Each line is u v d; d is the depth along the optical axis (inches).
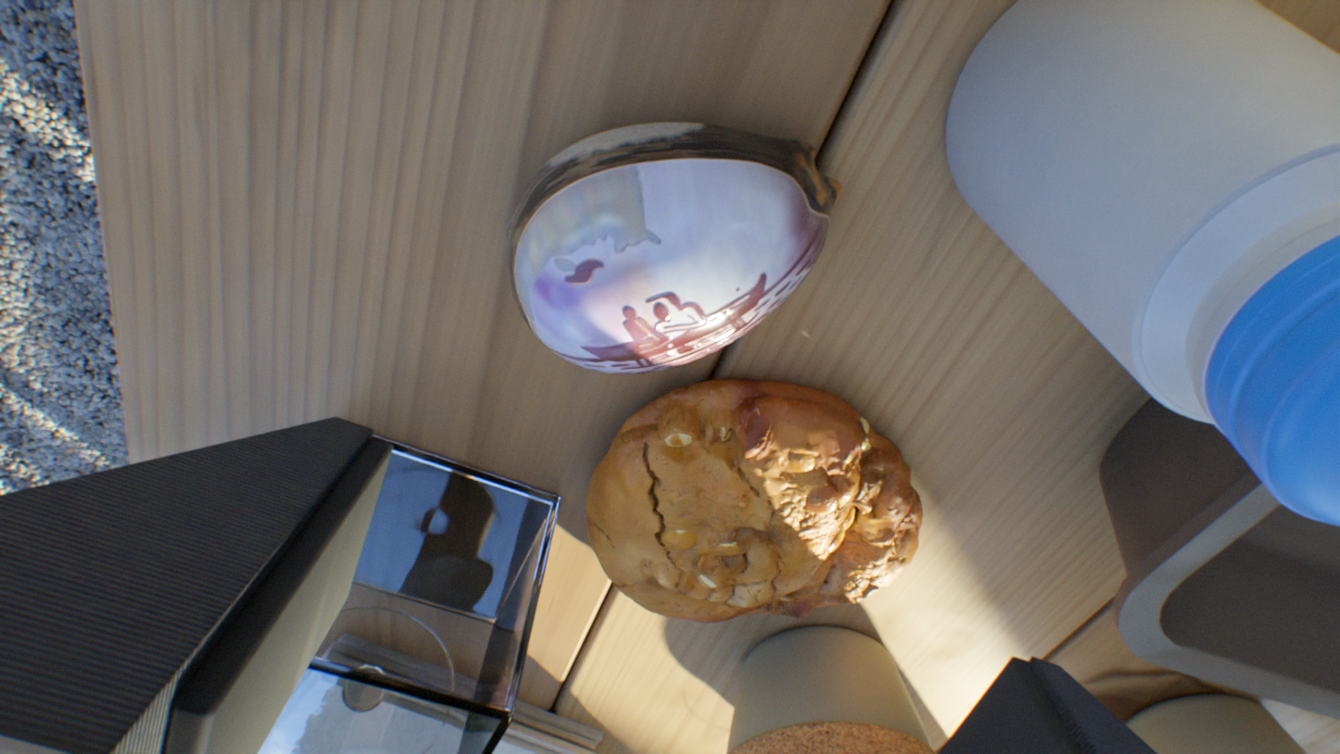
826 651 10.81
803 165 6.62
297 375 9.00
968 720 2.92
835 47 6.53
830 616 11.25
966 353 8.34
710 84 6.77
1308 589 9.26
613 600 11.34
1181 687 11.88
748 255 6.18
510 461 9.67
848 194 7.32
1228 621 8.29
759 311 6.60
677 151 6.29
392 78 6.88
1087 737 2.48
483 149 7.23
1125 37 5.04
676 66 6.69
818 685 10.29
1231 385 3.73
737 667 12.16
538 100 6.93
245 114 7.14
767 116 6.91
